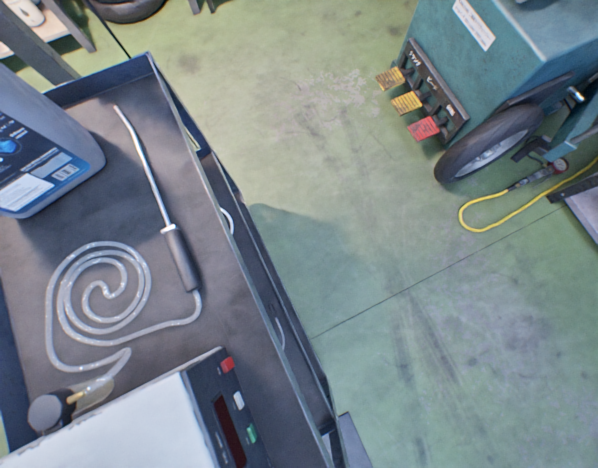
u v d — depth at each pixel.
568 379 1.103
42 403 0.281
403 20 1.508
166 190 0.466
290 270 1.196
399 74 1.255
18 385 0.391
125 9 1.410
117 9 1.404
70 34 1.475
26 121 0.338
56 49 1.452
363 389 1.091
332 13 1.516
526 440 1.054
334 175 1.298
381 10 1.523
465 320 1.152
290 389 0.398
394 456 1.039
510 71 0.878
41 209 0.458
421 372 1.106
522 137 1.088
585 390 1.094
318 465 0.377
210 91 1.399
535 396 1.088
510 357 1.120
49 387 0.397
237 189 1.117
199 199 0.463
